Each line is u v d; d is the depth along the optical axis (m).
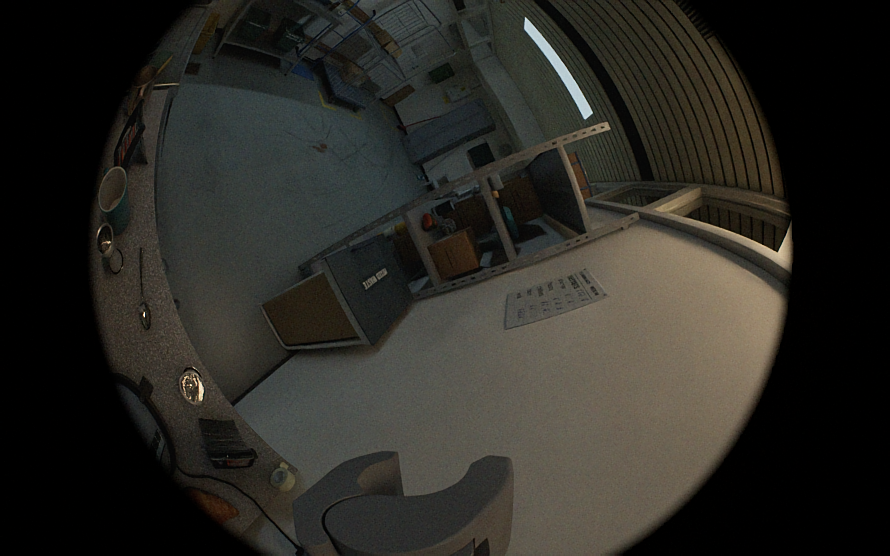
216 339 0.637
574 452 0.170
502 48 2.722
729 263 0.179
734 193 0.271
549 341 0.432
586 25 0.728
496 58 3.349
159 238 0.419
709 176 0.462
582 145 2.201
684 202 0.616
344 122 2.368
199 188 0.697
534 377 0.356
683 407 0.101
